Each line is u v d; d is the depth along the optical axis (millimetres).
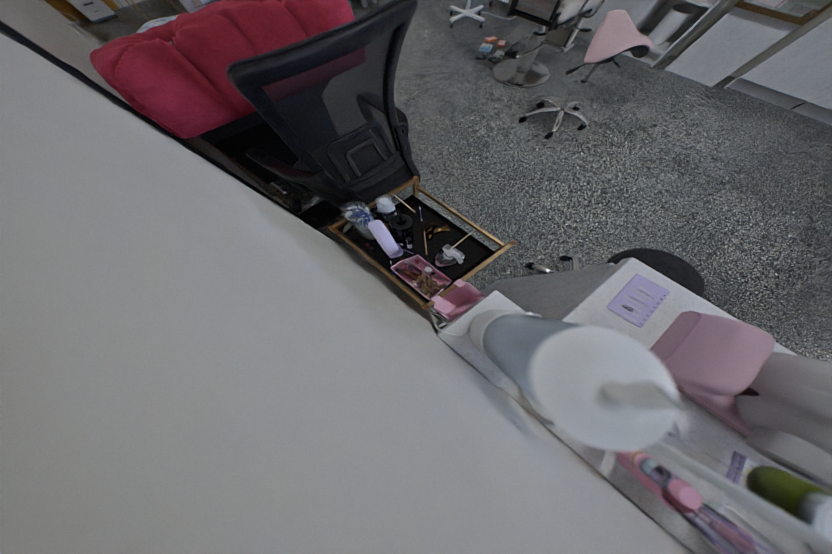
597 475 310
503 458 109
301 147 516
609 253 1249
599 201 1375
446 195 1408
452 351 350
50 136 69
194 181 140
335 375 68
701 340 355
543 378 171
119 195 69
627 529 165
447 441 83
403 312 332
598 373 165
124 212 63
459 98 1738
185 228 80
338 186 650
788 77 1516
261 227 161
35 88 92
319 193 772
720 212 1334
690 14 1575
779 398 293
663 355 373
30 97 82
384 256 594
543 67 1821
